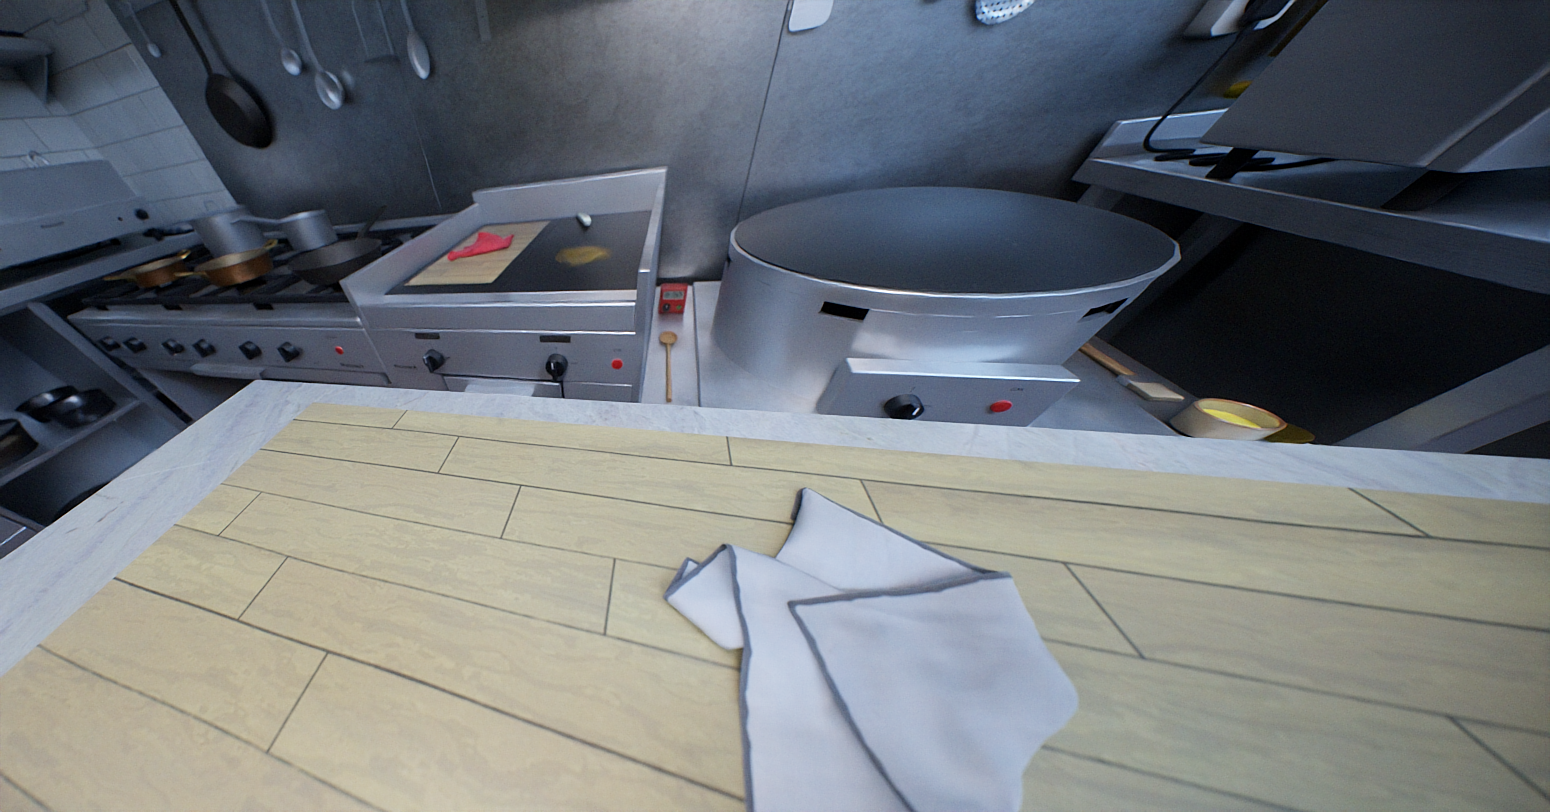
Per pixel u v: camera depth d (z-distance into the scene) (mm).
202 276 929
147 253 1265
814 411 621
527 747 178
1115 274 428
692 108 873
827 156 865
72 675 237
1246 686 159
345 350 796
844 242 561
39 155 1141
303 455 376
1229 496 219
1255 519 208
